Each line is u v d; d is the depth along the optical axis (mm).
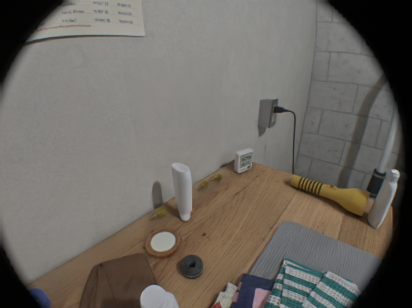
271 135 937
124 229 400
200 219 418
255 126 768
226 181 556
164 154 445
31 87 224
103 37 273
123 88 326
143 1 297
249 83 637
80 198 324
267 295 233
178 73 405
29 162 249
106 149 337
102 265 284
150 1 306
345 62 1046
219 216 424
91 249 351
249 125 726
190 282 289
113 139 341
